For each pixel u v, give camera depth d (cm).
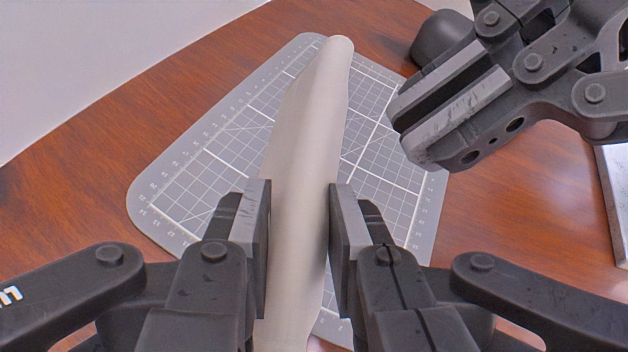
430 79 10.5
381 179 23.0
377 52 36.3
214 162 17.9
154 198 14.1
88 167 13.1
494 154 30.7
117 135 15.6
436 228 21.3
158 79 20.5
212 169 17.5
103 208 12.1
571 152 36.1
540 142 35.3
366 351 5.1
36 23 10.6
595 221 28.0
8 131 9.9
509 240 23.0
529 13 10.4
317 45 32.2
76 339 6.7
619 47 10.3
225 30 28.1
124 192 13.5
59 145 12.7
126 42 17.6
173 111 19.3
